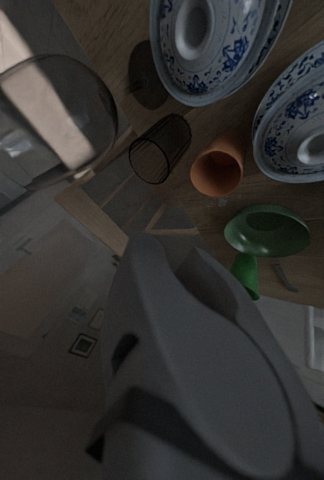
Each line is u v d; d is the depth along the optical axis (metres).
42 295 1.929
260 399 0.050
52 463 1.408
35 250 1.902
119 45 0.201
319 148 0.127
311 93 0.115
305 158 0.130
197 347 0.056
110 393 0.080
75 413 2.072
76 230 2.242
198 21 0.107
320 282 0.355
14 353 1.717
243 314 0.081
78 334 2.179
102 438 0.073
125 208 1.974
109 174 1.591
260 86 0.170
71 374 2.095
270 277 0.432
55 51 0.923
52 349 1.961
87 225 0.477
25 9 0.832
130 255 0.088
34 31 0.894
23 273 1.814
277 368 0.063
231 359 0.057
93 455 0.068
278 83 0.151
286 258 0.348
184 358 0.051
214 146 0.180
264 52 0.141
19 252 1.786
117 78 0.232
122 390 0.065
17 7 0.842
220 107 0.201
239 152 0.178
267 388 0.054
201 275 0.121
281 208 0.231
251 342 0.068
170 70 0.141
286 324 1.662
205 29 0.109
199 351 0.055
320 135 0.121
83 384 2.193
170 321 0.060
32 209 1.888
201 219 0.383
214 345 0.059
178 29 0.109
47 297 1.964
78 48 0.854
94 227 0.493
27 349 1.794
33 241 1.880
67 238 2.155
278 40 0.144
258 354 0.064
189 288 0.131
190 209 0.374
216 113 0.207
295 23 0.133
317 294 0.392
